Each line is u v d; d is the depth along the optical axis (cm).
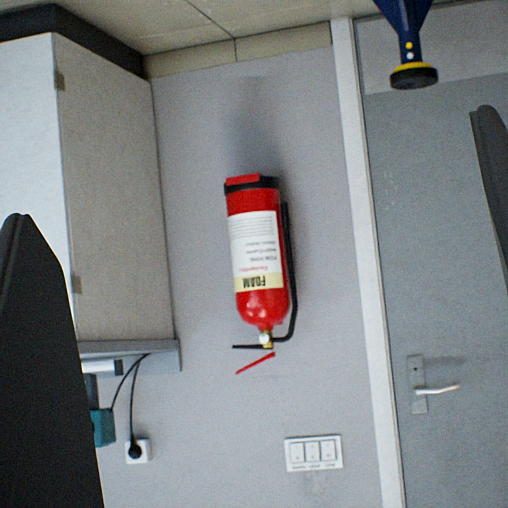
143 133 306.2
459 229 290.2
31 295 13.8
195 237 311.8
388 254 295.5
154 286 300.3
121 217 284.6
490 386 285.4
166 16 285.9
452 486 286.7
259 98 308.7
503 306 285.7
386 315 296.4
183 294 311.9
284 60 307.2
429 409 289.7
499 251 12.1
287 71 306.7
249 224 289.4
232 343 306.7
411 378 291.1
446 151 292.5
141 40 304.4
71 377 14.5
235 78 311.1
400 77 251.8
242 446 304.1
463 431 286.8
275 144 306.5
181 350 311.0
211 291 309.5
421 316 291.8
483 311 287.1
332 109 302.2
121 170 288.3
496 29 290.2
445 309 290.1
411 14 255.0
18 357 13.2
